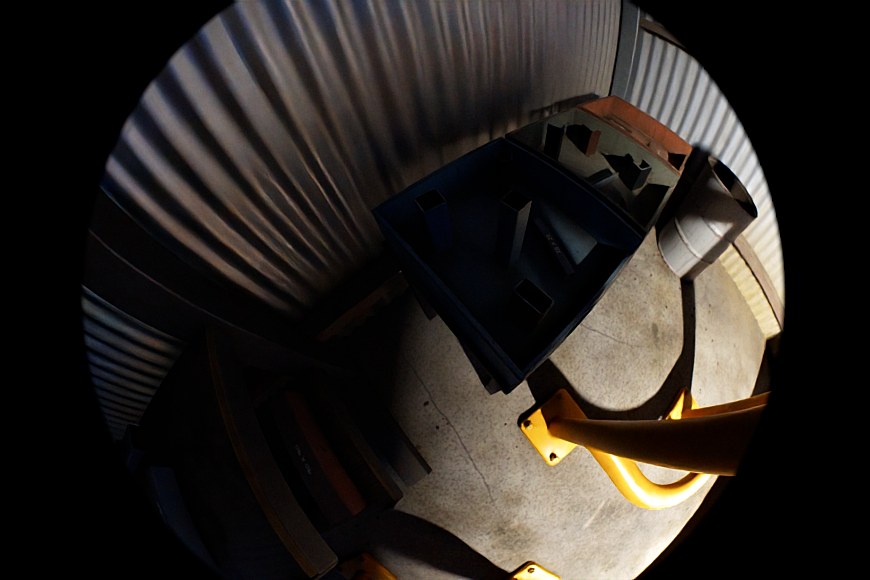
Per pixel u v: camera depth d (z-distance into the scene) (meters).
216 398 0.260
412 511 0.743
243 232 0.475
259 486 0.215
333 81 0.363
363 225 0.718
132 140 0.130
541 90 0.669
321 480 0.444
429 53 0.413
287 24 0.199
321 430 0.571
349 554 0.654
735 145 0.387
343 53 0.314
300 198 0.520
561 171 0.501
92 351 0.187
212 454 0.222
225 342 0.358
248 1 0.107
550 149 0.571
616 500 0.591
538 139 0.647
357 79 0.379
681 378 0.726
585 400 0.819
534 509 0.671
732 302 0.751
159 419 0.256
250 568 0.132
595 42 0.531
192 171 0.285
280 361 0.557
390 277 0.821
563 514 0.631
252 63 0.226
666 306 0.882
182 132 0.220
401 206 0.545
